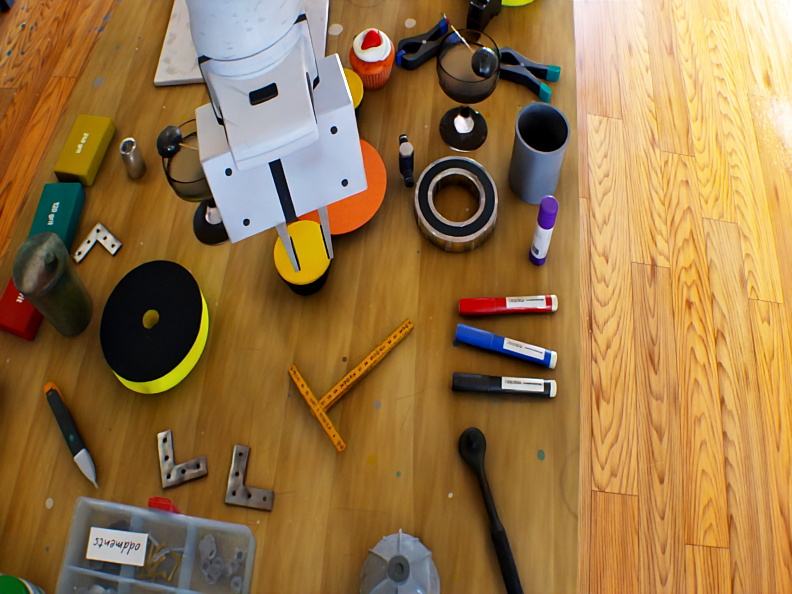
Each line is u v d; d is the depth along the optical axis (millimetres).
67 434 764
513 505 749
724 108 2187
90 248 904
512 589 689
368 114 1008
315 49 1058
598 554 1550
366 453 778
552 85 1034
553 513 744
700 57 2298
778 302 1848
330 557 725
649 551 1549
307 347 838
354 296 870
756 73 2270
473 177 923
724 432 1677
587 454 1661
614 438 1678
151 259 898
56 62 2325
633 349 1788
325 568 719
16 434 784
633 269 1900
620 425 1694
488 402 804
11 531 730
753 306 1843
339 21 1103
